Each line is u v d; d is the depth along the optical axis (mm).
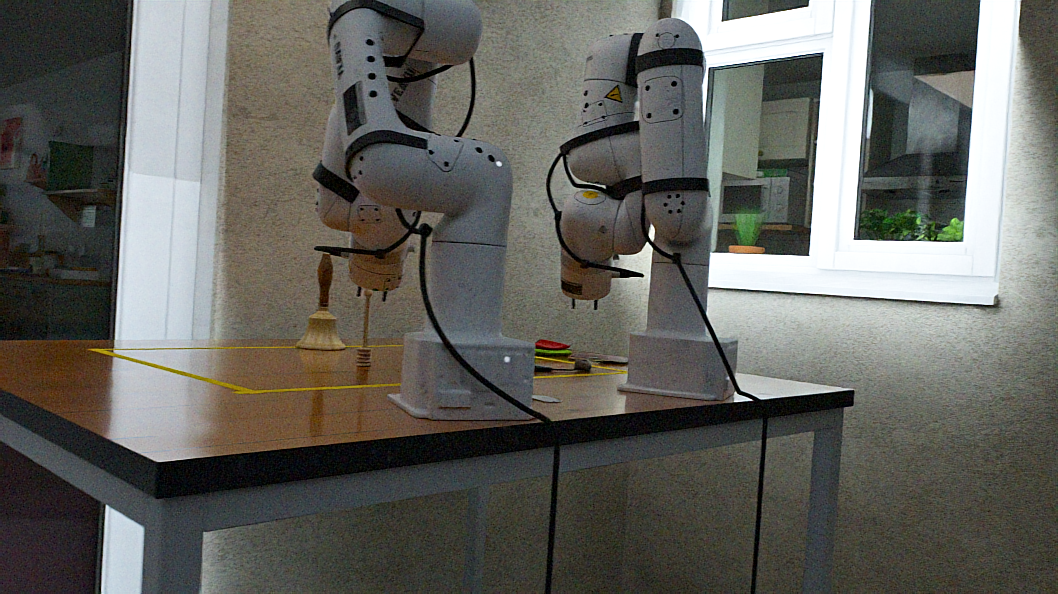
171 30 1594
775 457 2194
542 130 2171
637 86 1210
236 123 1602
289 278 1698
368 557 1873
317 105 1719
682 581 2372
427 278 1941
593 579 2421
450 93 1955
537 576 2257
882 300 2021
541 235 2191
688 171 1081
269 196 1658
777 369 2198
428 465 798
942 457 1920
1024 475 1807
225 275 1605
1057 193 1782
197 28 1627
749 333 2255
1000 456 1840
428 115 1094
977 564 1864
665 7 2468
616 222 1203
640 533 2473
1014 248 1833
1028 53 1826
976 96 1972
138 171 1568
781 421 1250
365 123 860
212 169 1622
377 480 759
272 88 1649
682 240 1172
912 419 1967
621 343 2446
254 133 1629
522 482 2196
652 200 1099
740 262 2381
